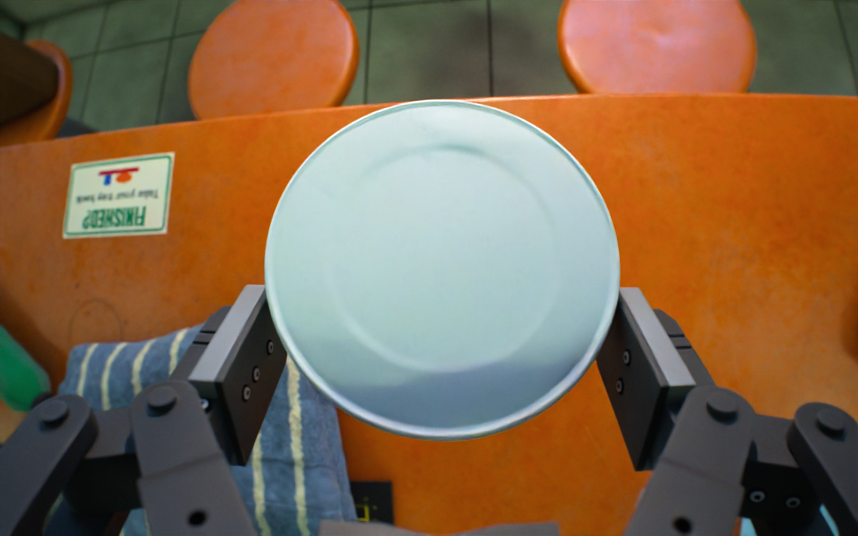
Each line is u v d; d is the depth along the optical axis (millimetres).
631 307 109
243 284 425
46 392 422
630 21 724
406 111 123
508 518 357
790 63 1098
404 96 1251
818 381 333
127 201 462
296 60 808
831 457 66
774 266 354
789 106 372
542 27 1223
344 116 436
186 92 1374
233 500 60
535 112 408
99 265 456
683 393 87
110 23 1490
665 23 715
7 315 470
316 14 816
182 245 443
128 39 1459
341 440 388
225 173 447
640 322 104
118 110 1412
